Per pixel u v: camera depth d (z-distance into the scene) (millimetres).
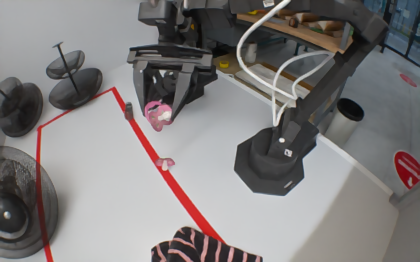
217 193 457
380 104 1898
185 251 320
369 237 308
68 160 537
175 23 238
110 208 425
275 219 395
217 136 597
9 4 421
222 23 315
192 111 690
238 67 2120
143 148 572
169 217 414
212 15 297
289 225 380
